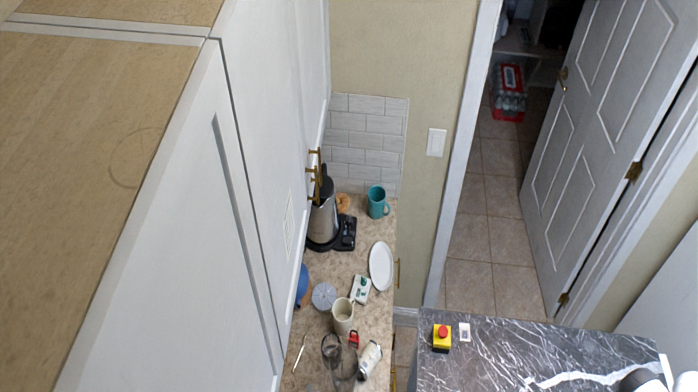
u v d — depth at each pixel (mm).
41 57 559
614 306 2382
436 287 2441
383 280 1823
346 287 1813
